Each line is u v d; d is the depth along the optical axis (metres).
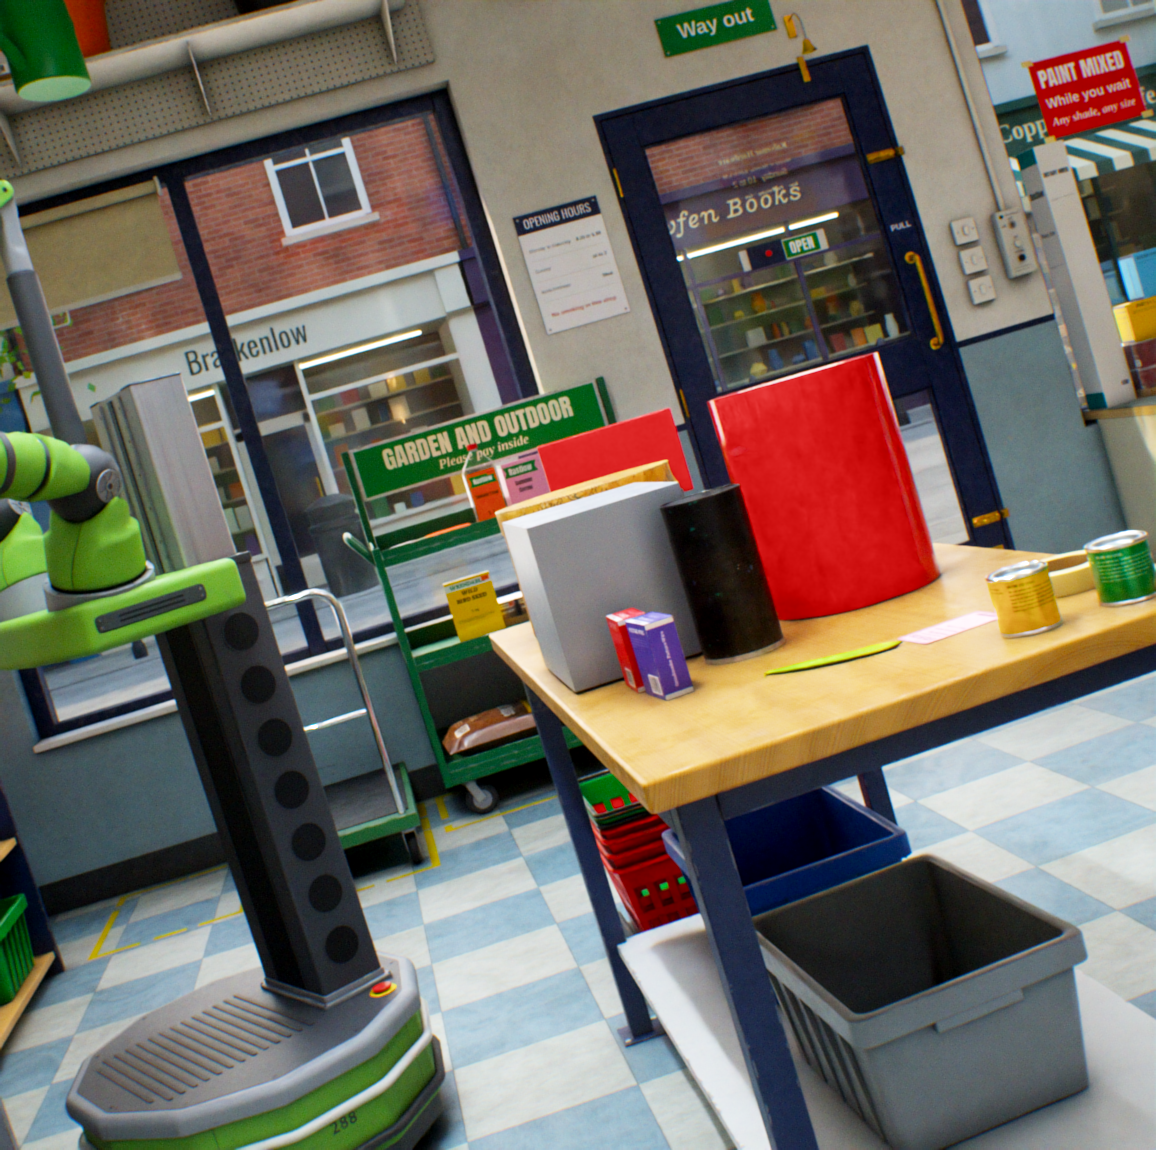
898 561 1.764
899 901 1.944
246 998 2.539
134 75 4.587
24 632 2.195
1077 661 1.308
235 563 2.398
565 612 1.750
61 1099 3.001
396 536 4.733
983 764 3.436
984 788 3.265
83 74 3.753
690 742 1.357
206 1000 2.593
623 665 1.698
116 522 2.133
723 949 1.315
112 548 2.121
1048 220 4.996
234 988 2.617
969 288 4.982
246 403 4.819
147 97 4.651
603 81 4.840
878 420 1.772
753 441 1.787
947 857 2.919
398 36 4.741
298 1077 2.139
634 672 1.653
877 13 4.947
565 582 1.749
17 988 3.647
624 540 1.757
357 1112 2.196
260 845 2.417
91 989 3.735
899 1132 1.570
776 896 2.043
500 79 4.801
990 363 5.008
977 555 1.882
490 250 4.905
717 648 1.678
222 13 4.674
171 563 2.406
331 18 4.616
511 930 3.273
